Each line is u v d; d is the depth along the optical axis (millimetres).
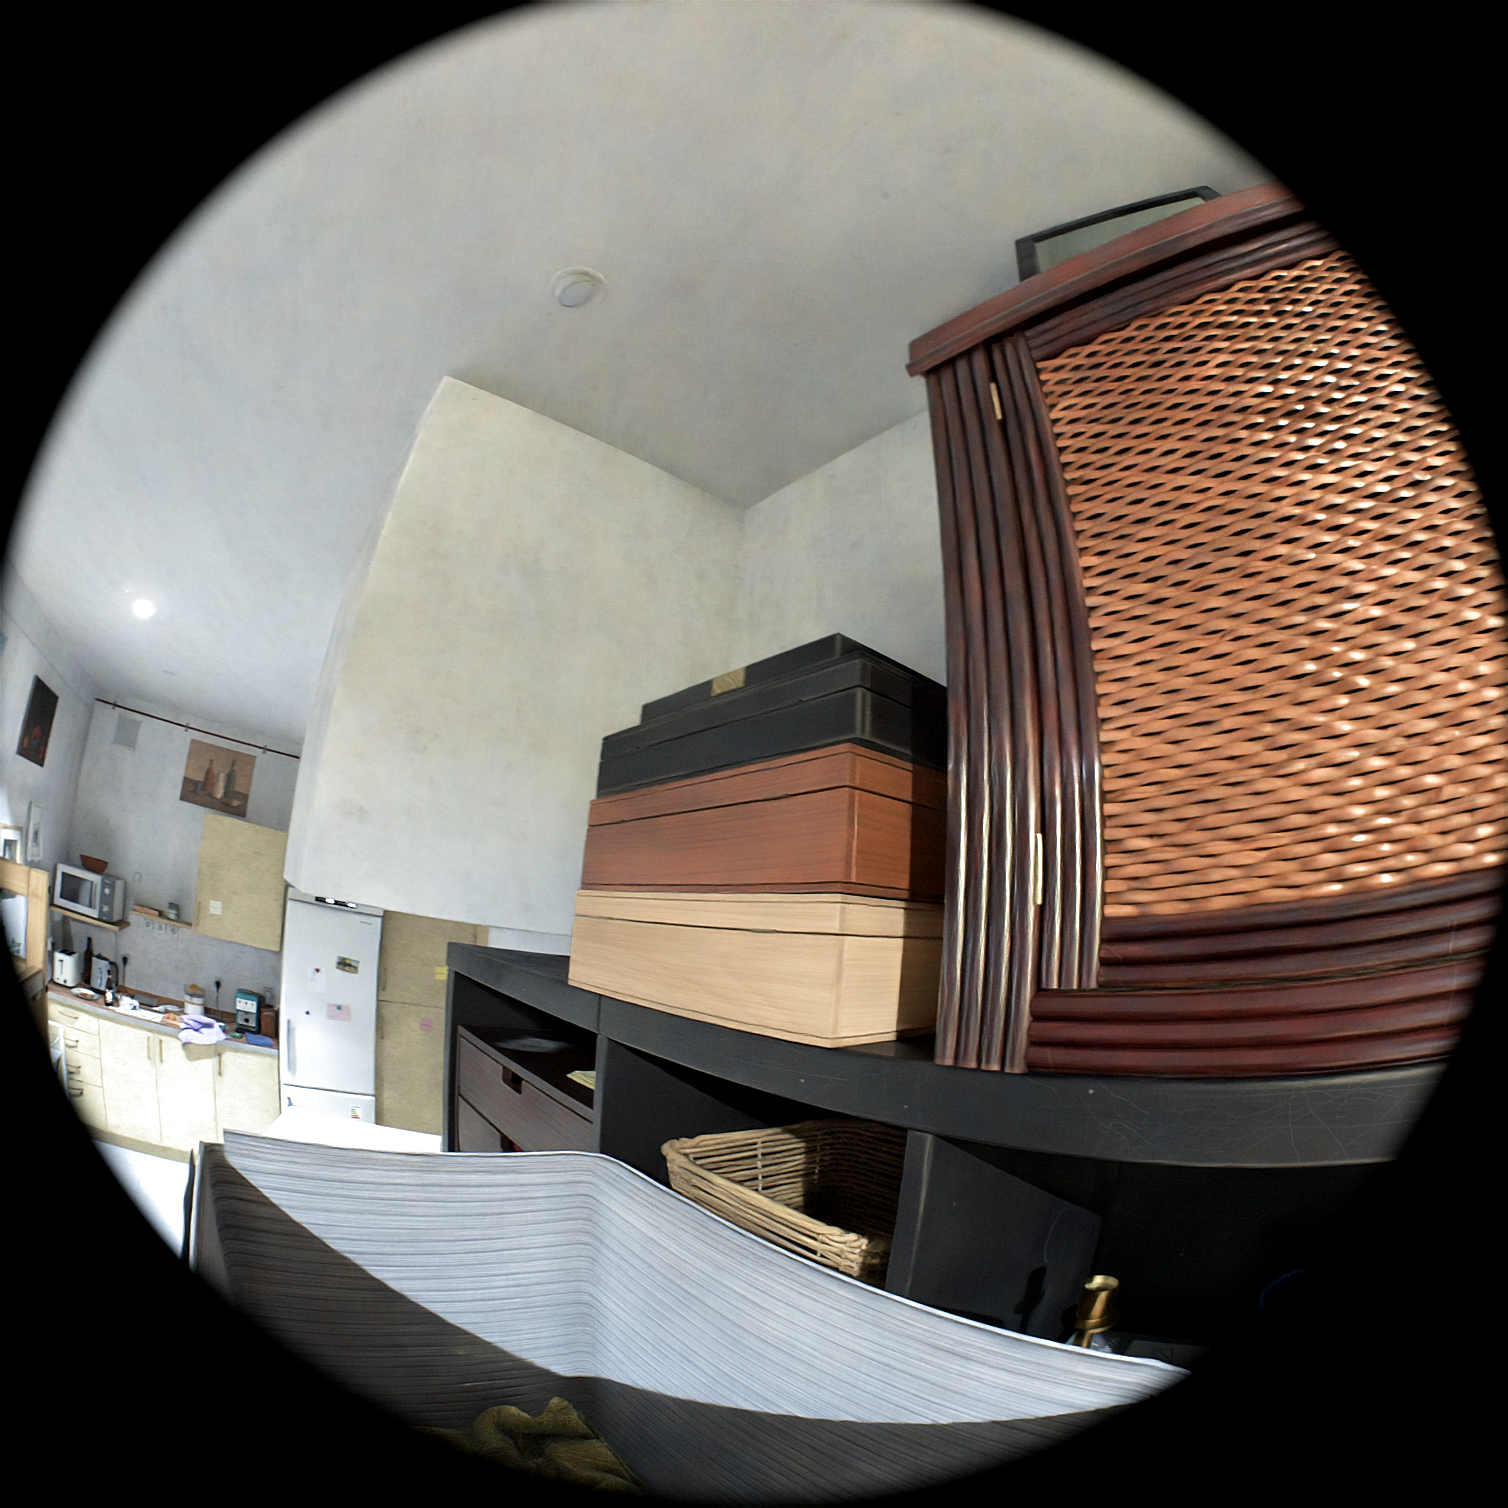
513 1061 771
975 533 403
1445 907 155
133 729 2968
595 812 677
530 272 746
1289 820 230
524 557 1000
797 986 415
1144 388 322
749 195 629
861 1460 229
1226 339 280
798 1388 285
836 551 1083
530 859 934
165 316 640
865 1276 364
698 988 486
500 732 936
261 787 3561
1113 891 294
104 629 1937
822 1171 676
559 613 1028
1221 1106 210
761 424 1068
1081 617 335
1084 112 423
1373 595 208
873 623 983
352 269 682
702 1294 372
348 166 503
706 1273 376
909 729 476
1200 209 274
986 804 356
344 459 1131
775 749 496
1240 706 260
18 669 1555
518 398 1008
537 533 1021
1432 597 182
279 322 746
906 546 965
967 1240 335
